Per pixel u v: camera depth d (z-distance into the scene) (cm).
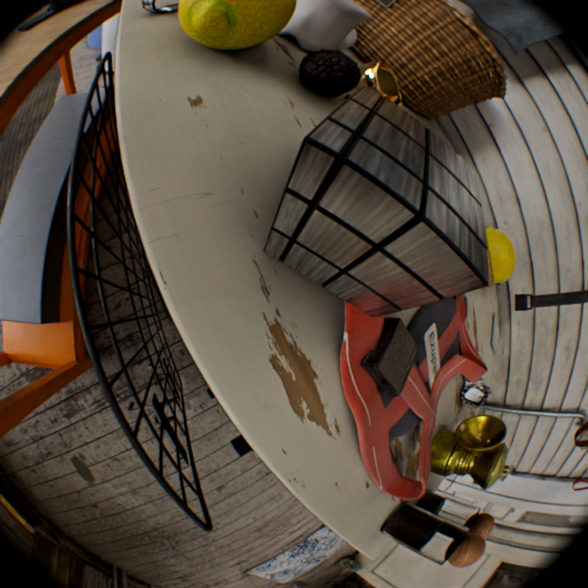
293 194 5.2
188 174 7.5
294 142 10.3
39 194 23.9
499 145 24.8
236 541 55.7
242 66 9.1
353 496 10.4
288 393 8.9
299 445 8.8
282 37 11.5
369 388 10.9
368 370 10.3
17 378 28.3
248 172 8.8
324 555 76.5
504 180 28.1
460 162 5.6
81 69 33.6
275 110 9.9
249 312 8.4
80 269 9.6
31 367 33.0
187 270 7.3
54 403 35.9
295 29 9.8
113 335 14.3
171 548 39.9
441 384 15.6
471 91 14.6
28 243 23.1
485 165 30.2
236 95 8.8
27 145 28.2
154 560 32.0
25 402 11.9
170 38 6.5
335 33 10.0
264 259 8.9
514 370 37.7
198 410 61.9
